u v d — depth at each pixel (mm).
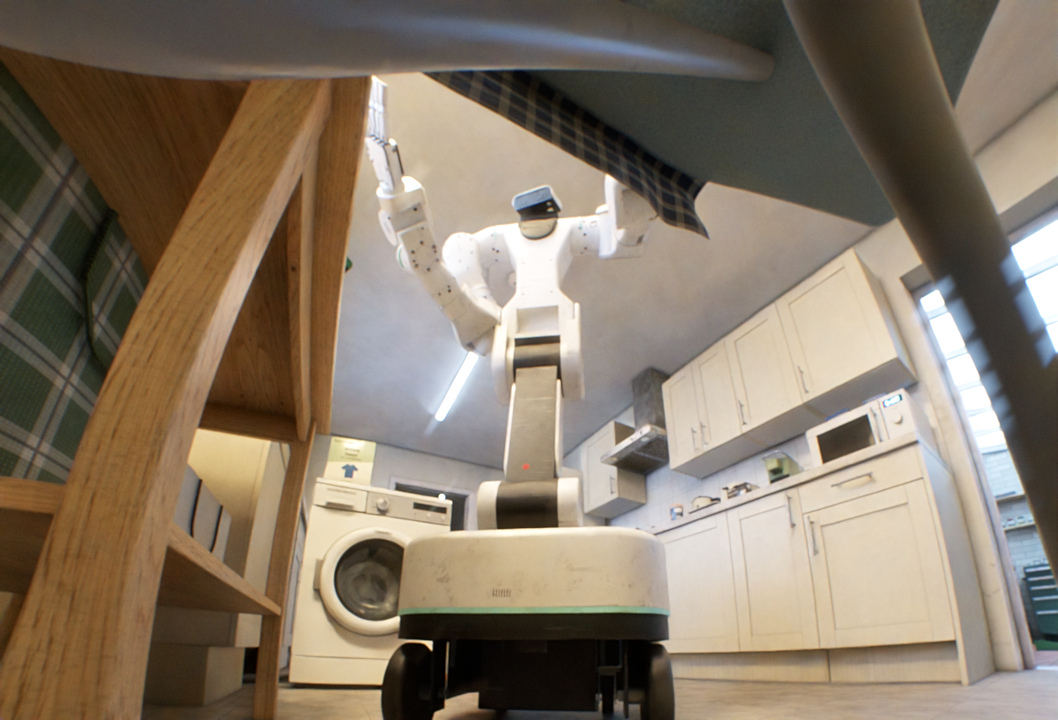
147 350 197
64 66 320
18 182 238
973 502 1463
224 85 322
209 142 361
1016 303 109
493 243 1030
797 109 412
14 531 195
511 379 951
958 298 119
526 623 643
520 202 1030
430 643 1682
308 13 64
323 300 610
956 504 1436
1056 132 1328
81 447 173
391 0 73
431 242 784
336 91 330
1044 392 112
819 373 1886
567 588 646
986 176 1462
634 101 419
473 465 5030
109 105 337
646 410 3228
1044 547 133
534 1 102
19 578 399
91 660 159
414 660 713
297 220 406
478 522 761
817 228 1920
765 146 458
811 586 1594
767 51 366
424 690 723
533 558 666
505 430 4279
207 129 351
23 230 242
